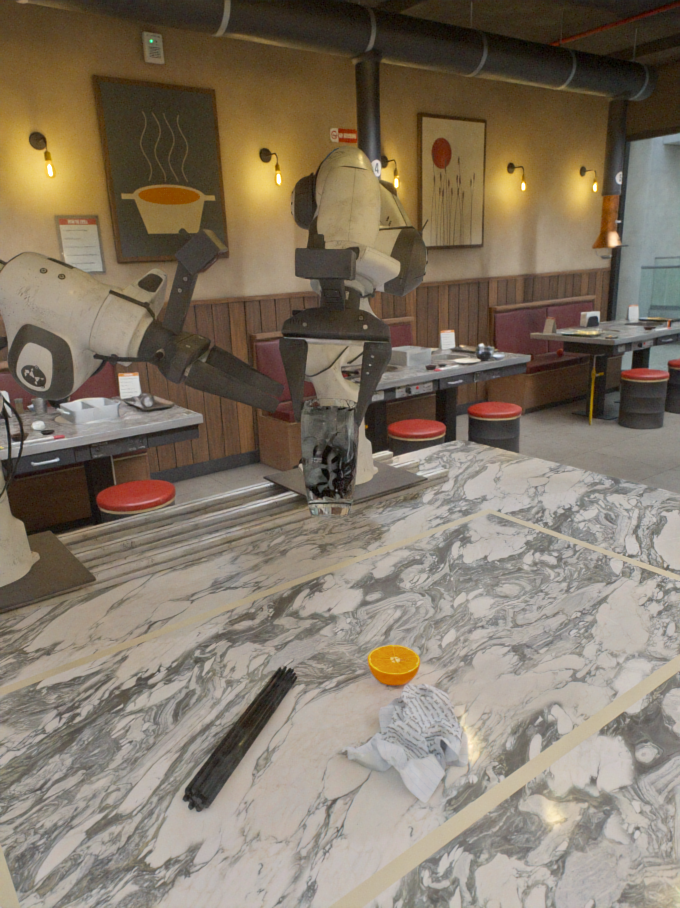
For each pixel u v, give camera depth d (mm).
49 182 3915
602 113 6638
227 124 4458
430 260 5732
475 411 4534
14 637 1104
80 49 3874
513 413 4476
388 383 4047
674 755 797
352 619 1113
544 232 6506
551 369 6243
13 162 3791
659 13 4990
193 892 650
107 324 829
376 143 4040
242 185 4604
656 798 738
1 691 967
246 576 1278
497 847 684
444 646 1028
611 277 7248
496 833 700
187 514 1570
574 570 1250
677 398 6001
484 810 728
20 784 794
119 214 4145
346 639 1056
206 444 4827
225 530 1498
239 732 818
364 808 737
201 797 731
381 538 1422
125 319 832
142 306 845
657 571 1235
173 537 1440
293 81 4671
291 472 1760
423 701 833
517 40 4505
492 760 798
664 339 5766
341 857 680
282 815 732
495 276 6214
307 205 1338
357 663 994
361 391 898
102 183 4082
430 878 654
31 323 841
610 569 1249
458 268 5942
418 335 5807
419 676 958
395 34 3903
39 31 3743
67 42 3830
